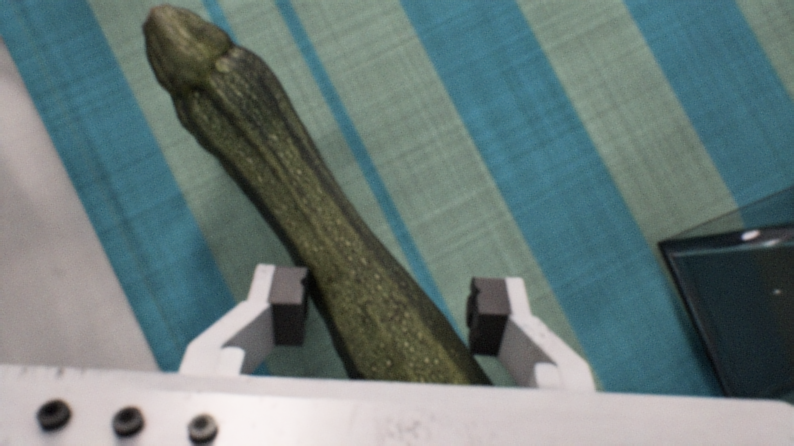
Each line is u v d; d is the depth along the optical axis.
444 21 0.218
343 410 0.129
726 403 0.138
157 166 0.206
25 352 0.198
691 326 0.211
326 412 0.128
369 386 0.135
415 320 0.174
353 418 0.128
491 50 0.217
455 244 0.209
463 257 0.209
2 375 0.131
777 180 0.219
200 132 0.179
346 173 0.210
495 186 0.212
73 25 0.209
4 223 0.202
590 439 0.128
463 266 0.209
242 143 0.181
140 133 0.207
